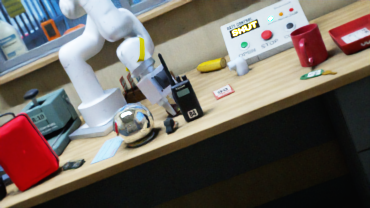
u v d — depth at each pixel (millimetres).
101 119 1773
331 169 2137
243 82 1611
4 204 1521
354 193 2166
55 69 2053
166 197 2168
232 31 1830
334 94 1384
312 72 1422
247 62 1747
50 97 1880
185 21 1969
